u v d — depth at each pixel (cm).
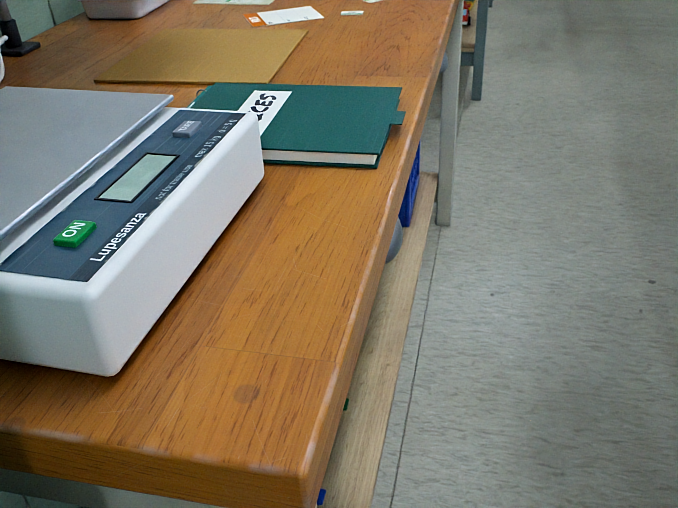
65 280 33.4
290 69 78.2
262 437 32.5
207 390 35.4
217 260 45.6
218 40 88.3
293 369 36.4
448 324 176.6
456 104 194.1
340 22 94.2
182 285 42.0
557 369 160.8
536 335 171.3
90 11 101.7
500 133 275.1
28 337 35.2
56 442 33.5
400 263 173.2
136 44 90.1
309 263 44.7
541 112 291.1
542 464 138.3
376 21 93.7
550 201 227.2
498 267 196.9
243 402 34.5
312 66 78.8
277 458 31.4
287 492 31.5
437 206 214.0
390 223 51.6
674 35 371.8
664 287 185.1
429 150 265.0
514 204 226.8
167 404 34.7
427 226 187.6
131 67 80.6
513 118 287.2
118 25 98.8
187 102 70.9
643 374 158.1
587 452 140.2
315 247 46.3
